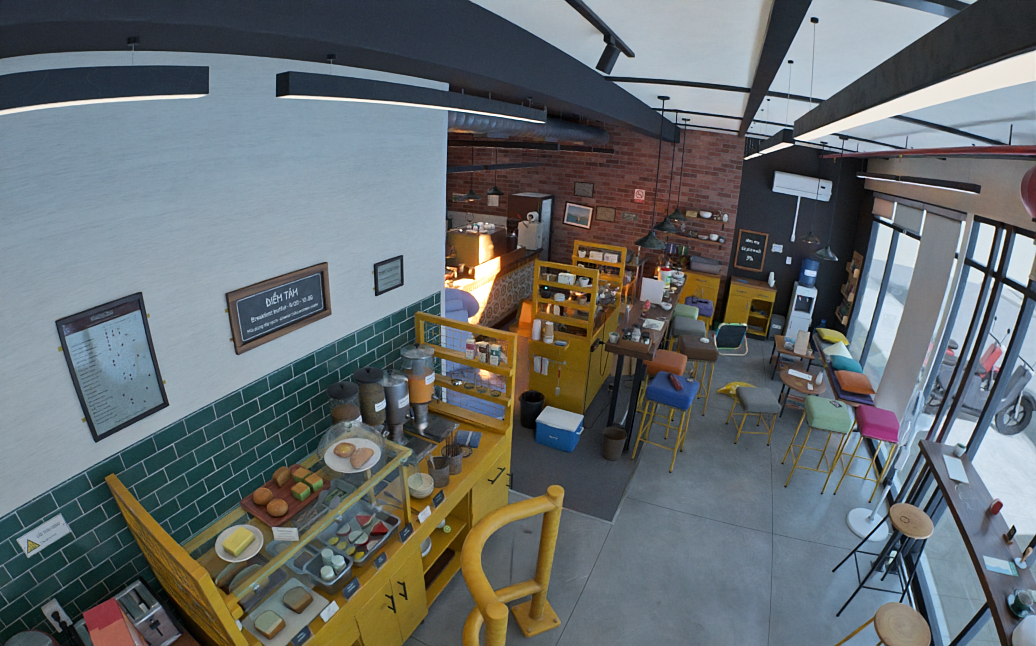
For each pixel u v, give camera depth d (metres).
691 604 2.480
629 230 7.348
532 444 4.124
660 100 3.474
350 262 2.320
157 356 1.427
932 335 2.994
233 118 1.514
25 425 0.969
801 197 5.981
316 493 1.533
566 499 3.453
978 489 1.806
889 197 4.306
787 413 4.627
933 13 0.628
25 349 0.961
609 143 7.039
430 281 3.028
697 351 4.394
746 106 2.844
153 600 1.205
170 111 1.270
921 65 0.307
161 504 1.480
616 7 1.224
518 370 5.467
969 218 2.548
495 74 1.475
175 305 1.470
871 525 2.874
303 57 0.974
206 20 0.586
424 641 2.234
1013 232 1.934
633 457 3.922
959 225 2.683
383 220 2.485
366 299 2.492
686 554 2.886
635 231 7.309
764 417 4.563
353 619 1.638
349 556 1.763
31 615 0.910
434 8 1.106
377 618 1.807
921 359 3.133
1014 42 0.154
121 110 1.105
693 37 1.440
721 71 1.953
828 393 5.036
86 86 0.496
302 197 1.940
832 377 4.524
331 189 2.089
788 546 2.858
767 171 6.101
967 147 1.632
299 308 2.054
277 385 2.012
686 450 4.053
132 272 1.286
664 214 6.782
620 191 7.215
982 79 0.225
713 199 6.604
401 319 2.821
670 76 2.320
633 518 3.250
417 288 2.911
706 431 4.340
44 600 0.974
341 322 2.345
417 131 2.567
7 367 0.907
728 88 2.293
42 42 0.421
